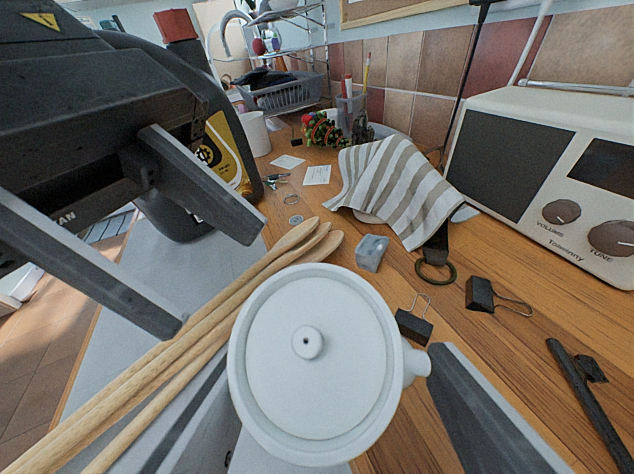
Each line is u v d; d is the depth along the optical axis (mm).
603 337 181
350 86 548
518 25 281
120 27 1495
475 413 54
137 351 235
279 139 681
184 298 278
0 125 54
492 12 300
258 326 82
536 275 229
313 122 513
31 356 1303
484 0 283
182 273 312
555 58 263
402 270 259
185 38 281
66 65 69
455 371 66
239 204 96
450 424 67
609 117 178
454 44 356
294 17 760
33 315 1542
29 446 971
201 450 55
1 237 54
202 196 94
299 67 926
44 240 57
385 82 525
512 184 253
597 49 233
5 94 57
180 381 194
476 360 183
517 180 247
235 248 334
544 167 220
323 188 424
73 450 162
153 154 88
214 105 296
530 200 241
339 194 392
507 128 239
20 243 55
